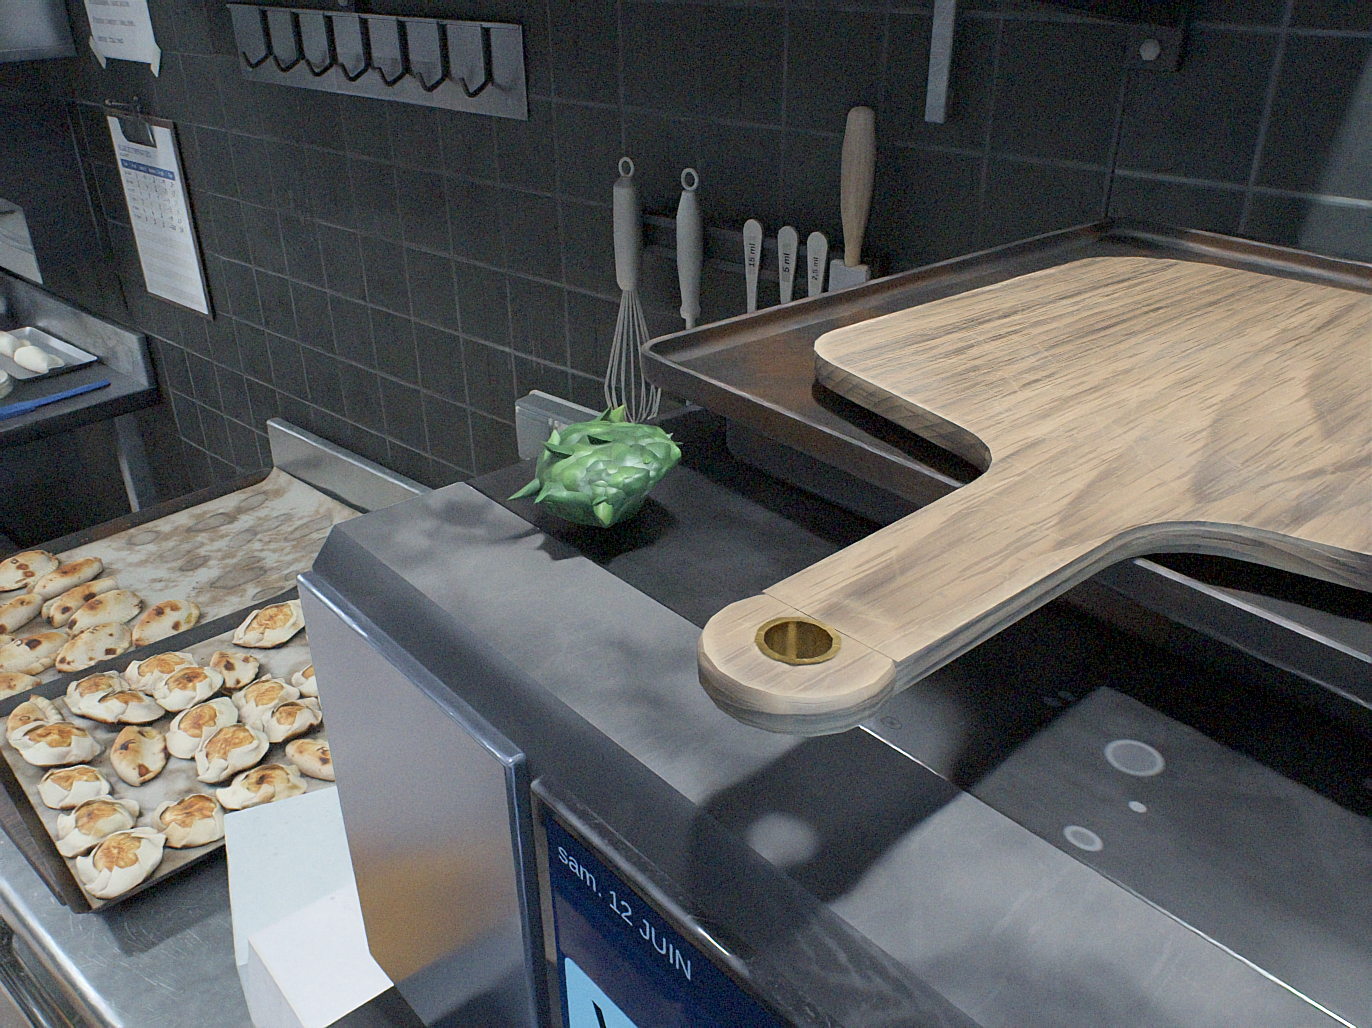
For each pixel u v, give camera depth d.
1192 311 0.444
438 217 1.398
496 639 0.310
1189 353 0.392
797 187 1.031
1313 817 0.247
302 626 1.424
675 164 1.116
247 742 1.193
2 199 2.066
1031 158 0.879
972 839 0.241
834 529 0.365
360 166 1.468
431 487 1.634
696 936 0.237
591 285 1.259
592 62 1.141
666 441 0.352
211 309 1.883
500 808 0.296
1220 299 0.463
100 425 2.439
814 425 0.343
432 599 0.328
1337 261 0.506
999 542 0.258
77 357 2.277
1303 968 0.211
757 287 1.070
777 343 0.435
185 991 0.985
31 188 1.976
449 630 0.319
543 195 1.258
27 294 2.385
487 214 1.334
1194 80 0.782
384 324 1.563
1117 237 0.576
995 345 0.391
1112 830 0.244
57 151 1.989
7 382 2.108
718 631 0.220
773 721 0.203
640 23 1.083
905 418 0.339
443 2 1.254
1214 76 0.773
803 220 1.040
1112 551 0.262
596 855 0.261
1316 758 0.264
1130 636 0.309
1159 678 0.292
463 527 0.367
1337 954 0.214
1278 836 0.242
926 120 0.907
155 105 1.771
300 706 1.276
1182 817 0.247
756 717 0.205
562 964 0.297
